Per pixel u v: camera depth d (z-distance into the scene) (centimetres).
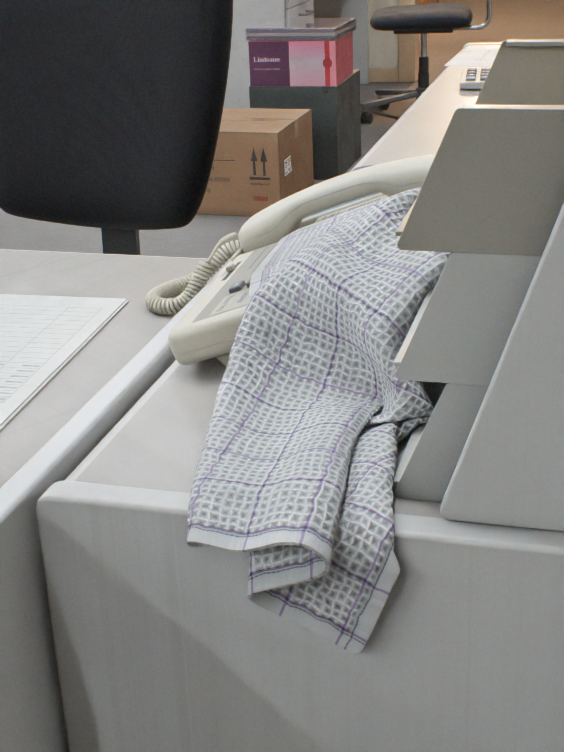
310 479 71.6
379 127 537.8
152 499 74.8
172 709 79.6
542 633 69.9
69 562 77.3
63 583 78.0
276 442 78.9
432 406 81.0
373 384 84.6
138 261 130.3
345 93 453.7
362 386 85.1
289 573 69.7
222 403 82.5
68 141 189.7
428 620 71.6
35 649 79.1
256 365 85.7
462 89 200.5
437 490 73.2
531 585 68.9
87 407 88.0
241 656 76.4
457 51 736.3
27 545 77.0
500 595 69.7
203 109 178.3
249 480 73.6
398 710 74.7
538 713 72.0
